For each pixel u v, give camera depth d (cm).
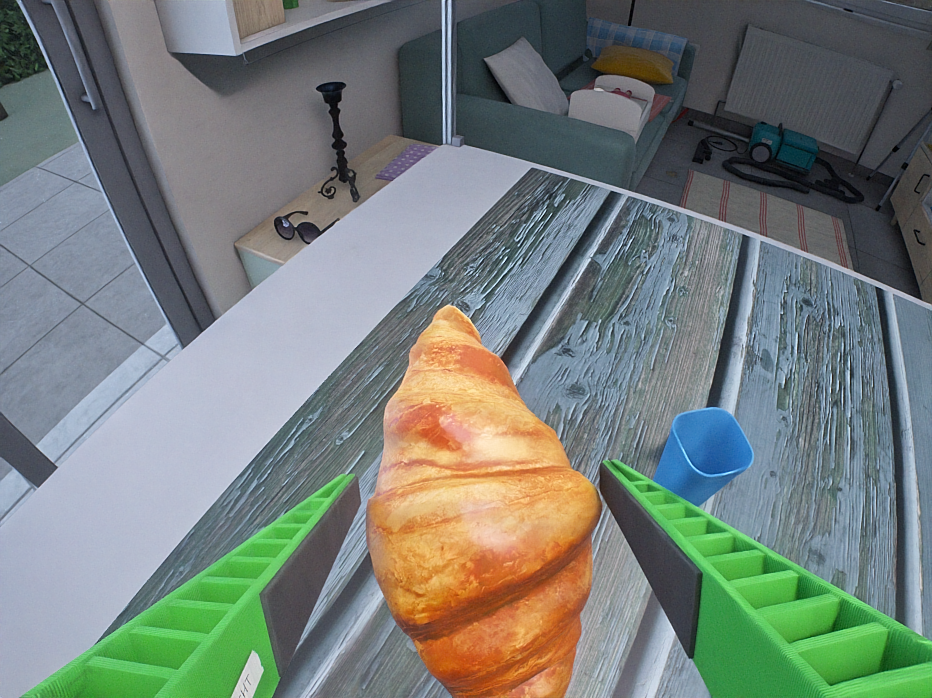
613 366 57.8
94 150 91.0
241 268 138.2
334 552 10.8
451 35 80.2
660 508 9.7
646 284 68.2
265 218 139.6
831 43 240.0
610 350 59.6
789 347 60.7
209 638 5.6
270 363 57.1
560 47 224.3
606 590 40.5
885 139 257.2
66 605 36.4
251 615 6.7
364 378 55.8
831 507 45.2
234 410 52.4
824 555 41.8
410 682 35.2
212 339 59.5
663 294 66.9
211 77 103.8
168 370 55.9
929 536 42.2
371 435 50.7
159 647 5.6
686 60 243.6
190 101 101.6
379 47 153.3
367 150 165.4
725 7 257.8
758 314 64.8
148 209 108.9
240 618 6.4
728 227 79.8
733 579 7.2
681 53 239.5
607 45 254.9
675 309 64.9
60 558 39.3
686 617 7.3
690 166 264.1
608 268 70.4
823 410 53.8
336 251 71.9
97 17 77.7
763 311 65.3
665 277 69.4
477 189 84.6
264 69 116.8
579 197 83.5
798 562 41.5
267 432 50.7
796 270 72.2
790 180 262.4
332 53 135.9
